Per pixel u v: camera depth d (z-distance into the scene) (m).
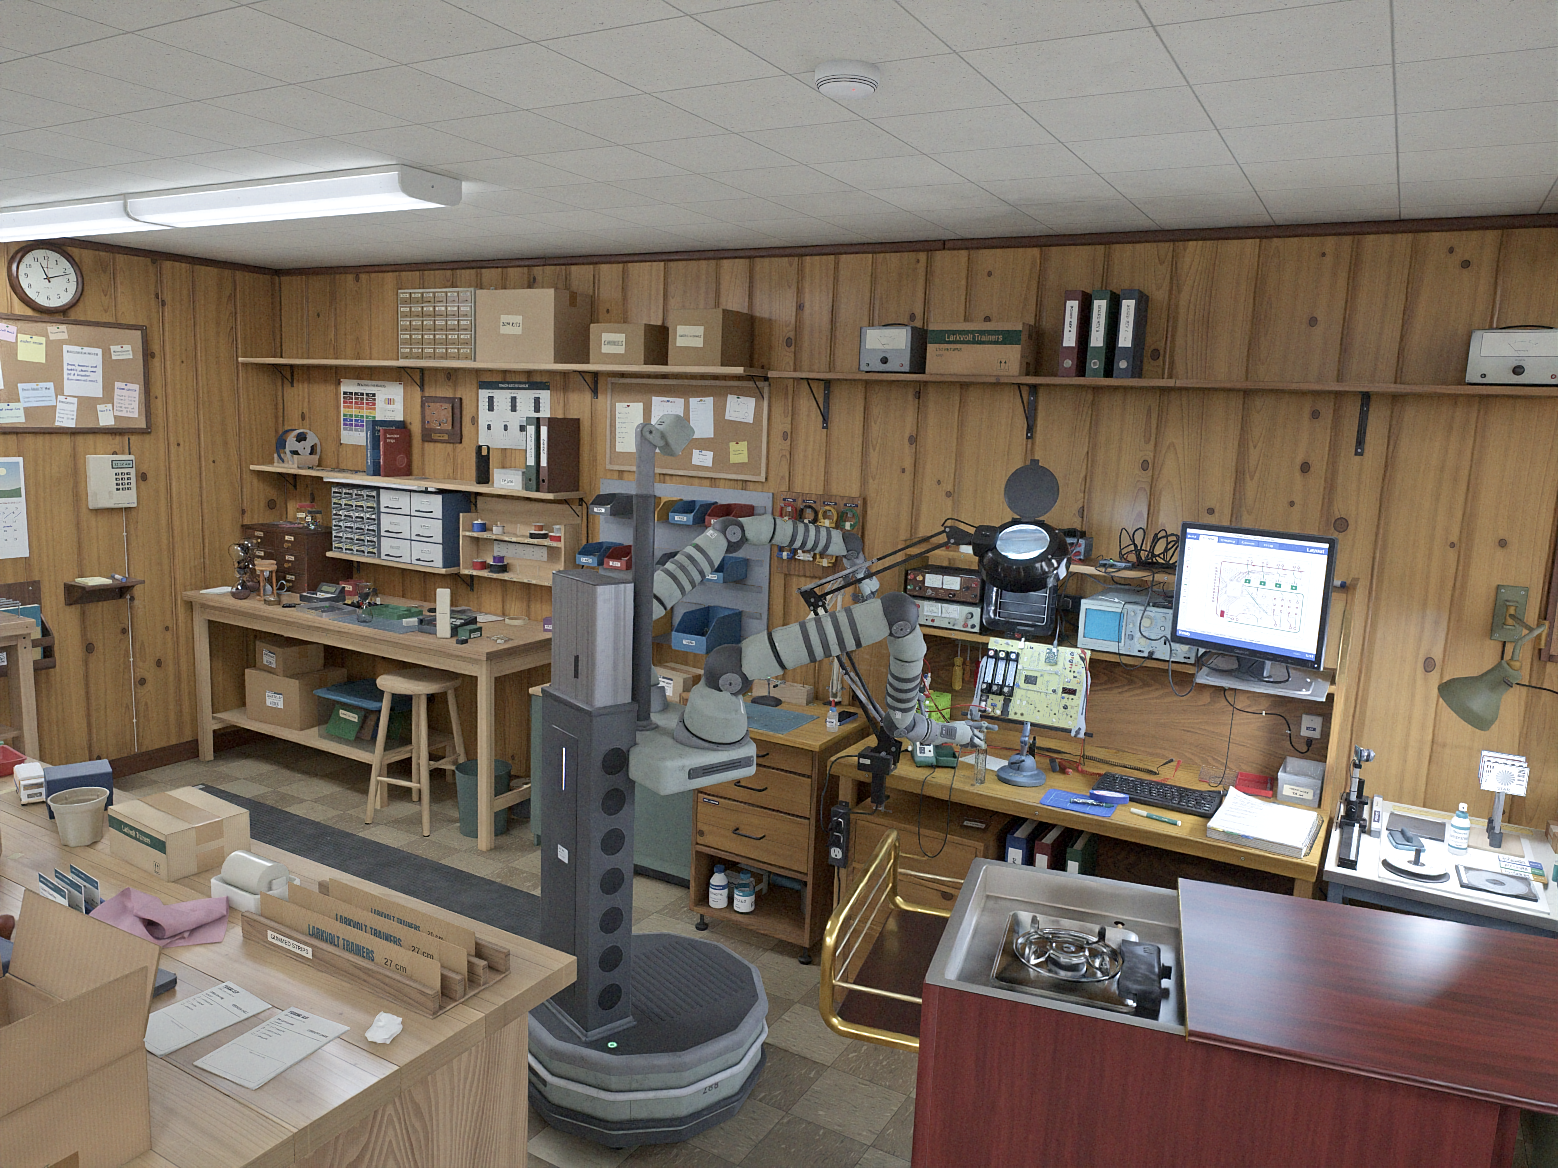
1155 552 3.316
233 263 4.969
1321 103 1.908
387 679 4.336
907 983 1.967
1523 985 1.762
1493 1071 1.517
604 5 1.586
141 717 4.862
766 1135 2.606
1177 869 3.196
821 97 2.001
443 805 4.634
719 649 2.452
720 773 2.463
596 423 4.343
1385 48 1.625
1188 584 2.794
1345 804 2.891
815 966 3.414
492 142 2.457
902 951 2.085
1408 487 2.963
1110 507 3.369
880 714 2.940
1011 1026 1.697
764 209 3.131
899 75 1.853
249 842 1.924
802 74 1.870
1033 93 1.922
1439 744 2.998
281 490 5.345
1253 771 3.065
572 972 1.621
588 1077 2.480
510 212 3.357
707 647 3.891
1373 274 2.947
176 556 4.921
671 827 3.868
